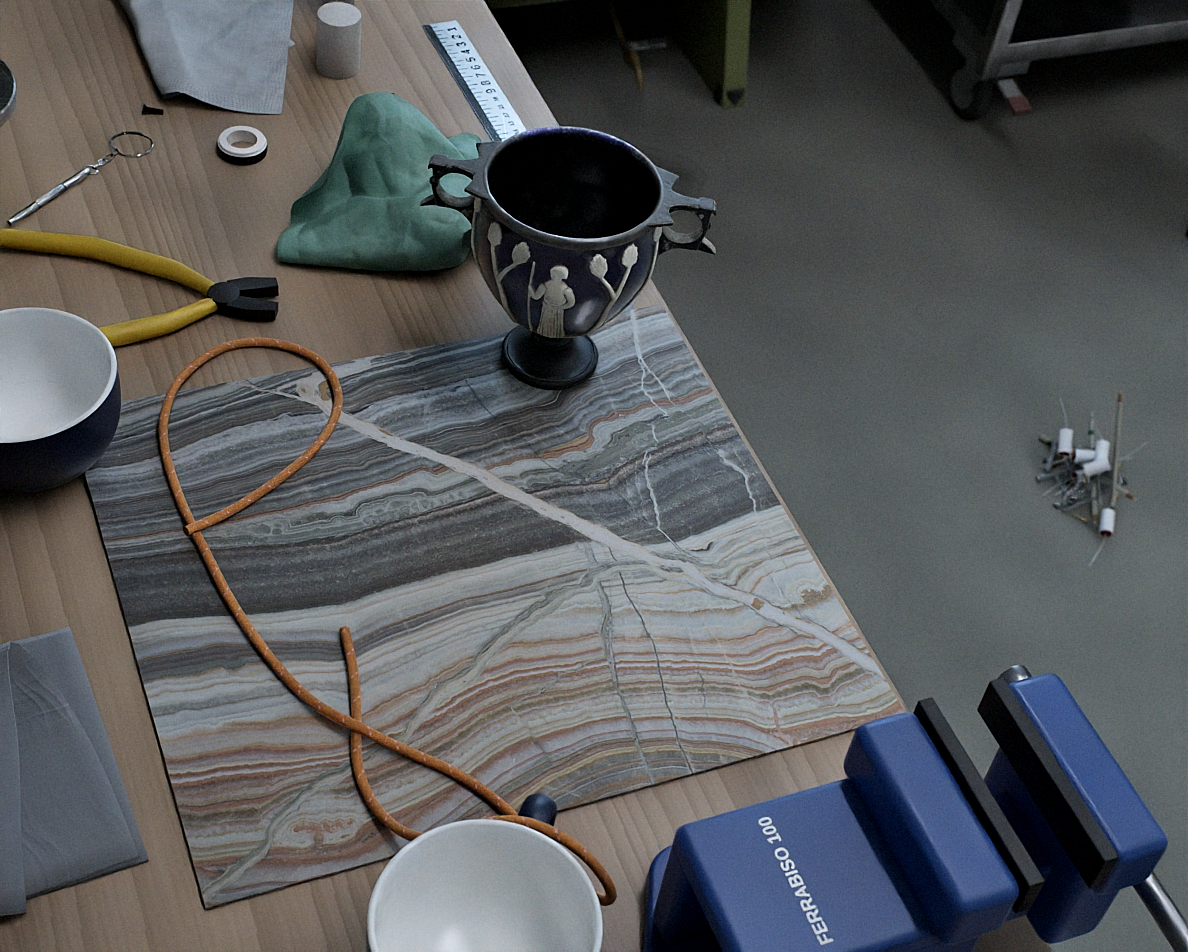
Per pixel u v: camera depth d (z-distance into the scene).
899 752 0.824
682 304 2.580
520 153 1.090
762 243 2.696
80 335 1.037
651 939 0.867
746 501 1.088
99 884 0.869
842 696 0.997
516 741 0.950
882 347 2.570
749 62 3.016
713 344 2.531
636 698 0.979
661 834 0.926
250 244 1.195
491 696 0.968
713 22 2.887
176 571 0.999
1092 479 2.409
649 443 1.111
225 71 1.316
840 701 0.994
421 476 1.070
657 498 1.081
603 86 2.919
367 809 0.912
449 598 1.010
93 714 0.929
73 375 1.058
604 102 2.889
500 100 1.336
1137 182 2.918
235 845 0.889
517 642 0.995
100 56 1.314
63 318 1.034
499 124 1.316
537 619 1.007
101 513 1.021
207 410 1.085
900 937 0.795
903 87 3.021
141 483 1.040
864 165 2.859
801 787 0.956
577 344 1.151
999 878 0.785
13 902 0.849
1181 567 2.348
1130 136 3.004
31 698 0.926
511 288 1.053
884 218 2.773
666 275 2.619
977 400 2.518
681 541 1.060
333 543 1.027
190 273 1.151
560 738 0.955
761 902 0.797
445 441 1.091
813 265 2.675
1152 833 0.811
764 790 0.952
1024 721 0.841
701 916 0.855
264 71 1.324
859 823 0.832
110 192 1.214
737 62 2.884
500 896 0.868
